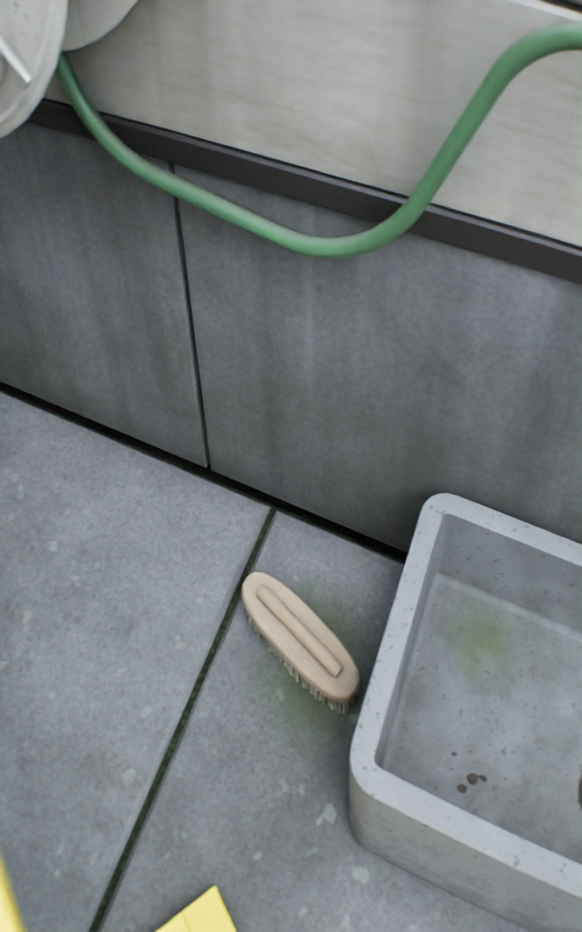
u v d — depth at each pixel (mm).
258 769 778
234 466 953
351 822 729
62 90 706
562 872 593
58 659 851
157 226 762
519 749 741
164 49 632
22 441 1026
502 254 606
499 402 704
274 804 758
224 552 919
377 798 632
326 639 814
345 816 750
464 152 571
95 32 604
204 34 607
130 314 863
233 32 595
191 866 729
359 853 730
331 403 805
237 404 876
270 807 757
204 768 780
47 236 845
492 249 607
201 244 750
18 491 980
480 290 641
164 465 995
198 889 718
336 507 911
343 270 692
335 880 718
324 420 826
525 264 602
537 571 777
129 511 957
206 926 688
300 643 813
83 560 921
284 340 779
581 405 665
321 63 579
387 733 731
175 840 743
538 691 772
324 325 742
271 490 949
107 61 664
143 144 700
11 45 482
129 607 884
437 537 791
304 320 750
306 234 664
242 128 646
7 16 468
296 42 577
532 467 734
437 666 791
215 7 588
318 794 762
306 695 818
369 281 686
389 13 532
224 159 670
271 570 904
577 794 714
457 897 705
